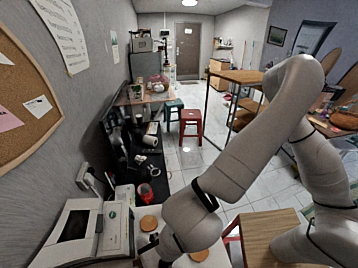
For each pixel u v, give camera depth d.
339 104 3.137
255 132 0.181
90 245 0.272
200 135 1.844
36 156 0.316
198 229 0.166
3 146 0.246
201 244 0.158
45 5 0.391
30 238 0.281
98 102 0.871
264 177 1.501
